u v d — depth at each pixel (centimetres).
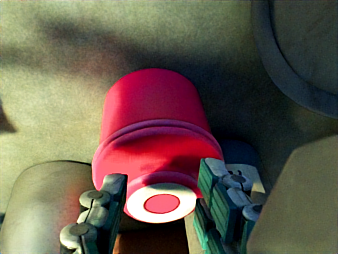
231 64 29.9
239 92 32.2
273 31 27.6
